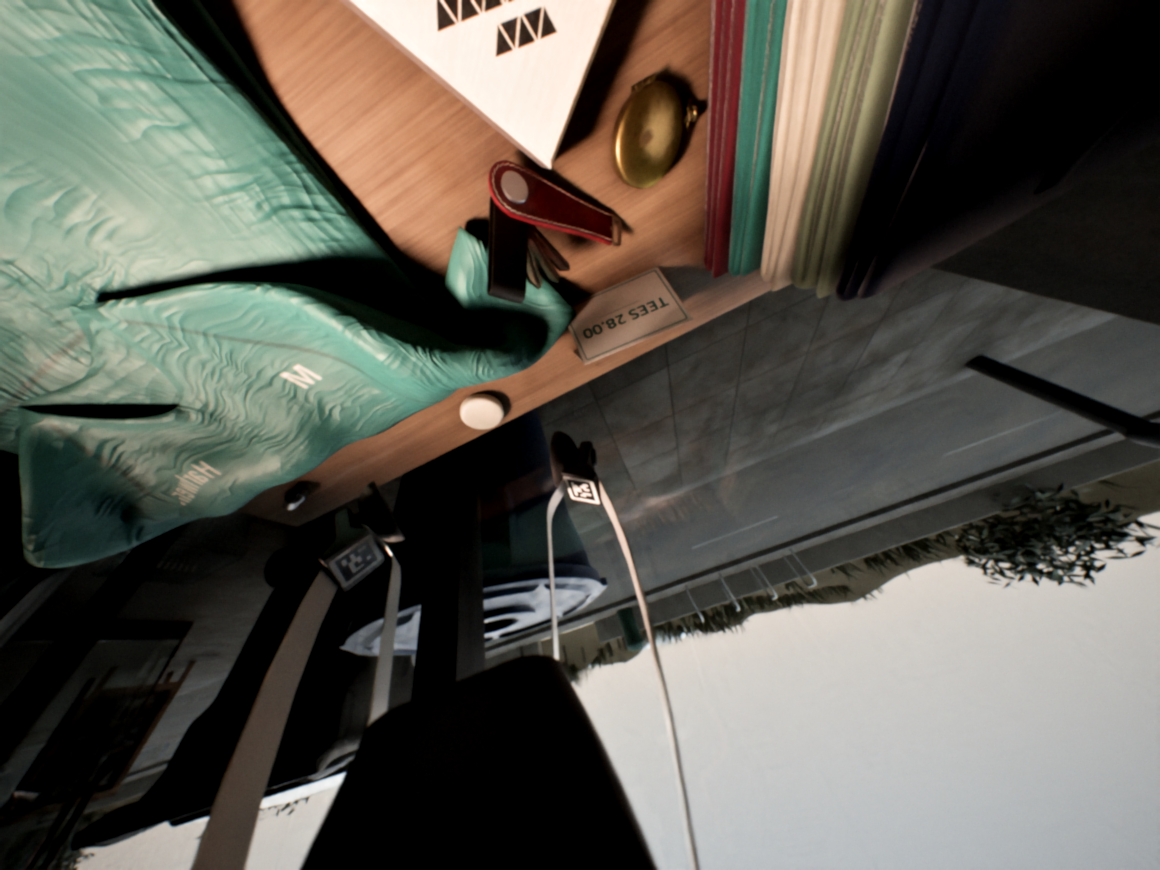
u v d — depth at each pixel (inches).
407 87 5.90
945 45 3.85
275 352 8.53
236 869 2.12
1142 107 4.68
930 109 4.30
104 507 9.71
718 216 8.36
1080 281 18.81
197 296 6.68
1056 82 4.09
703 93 6.98
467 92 5.29
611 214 8.30
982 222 5.56
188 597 74.38
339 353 8.83
